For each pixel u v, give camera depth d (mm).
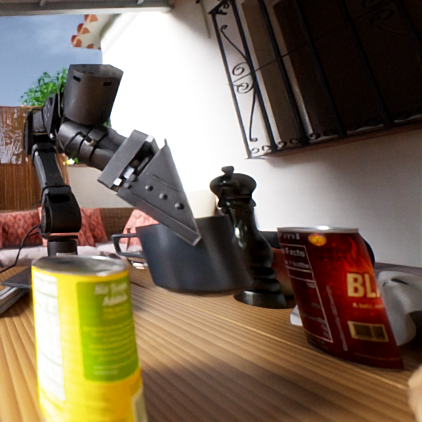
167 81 2225
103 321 145
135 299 371
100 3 1991
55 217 414
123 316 151
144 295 388
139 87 2586
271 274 330
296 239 235
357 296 205
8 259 1386
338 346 209
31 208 2365
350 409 157
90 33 3365
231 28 1686
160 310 326
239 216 360
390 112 1146
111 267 171
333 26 1322
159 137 2317
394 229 1045
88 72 264
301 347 232
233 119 1674
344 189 1183
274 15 1570
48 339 158
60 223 415
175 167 210
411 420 148
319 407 159
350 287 208
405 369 195
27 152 623
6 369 209
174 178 219
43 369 161
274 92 1503
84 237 1850
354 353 203
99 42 3546
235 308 327
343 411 156
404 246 1021
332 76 1326
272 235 1065
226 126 1719
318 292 221
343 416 152
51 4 1891
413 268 881
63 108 324
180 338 252
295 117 1261
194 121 1961
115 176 249
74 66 284
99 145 289
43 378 160
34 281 180
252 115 1459
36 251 1629
